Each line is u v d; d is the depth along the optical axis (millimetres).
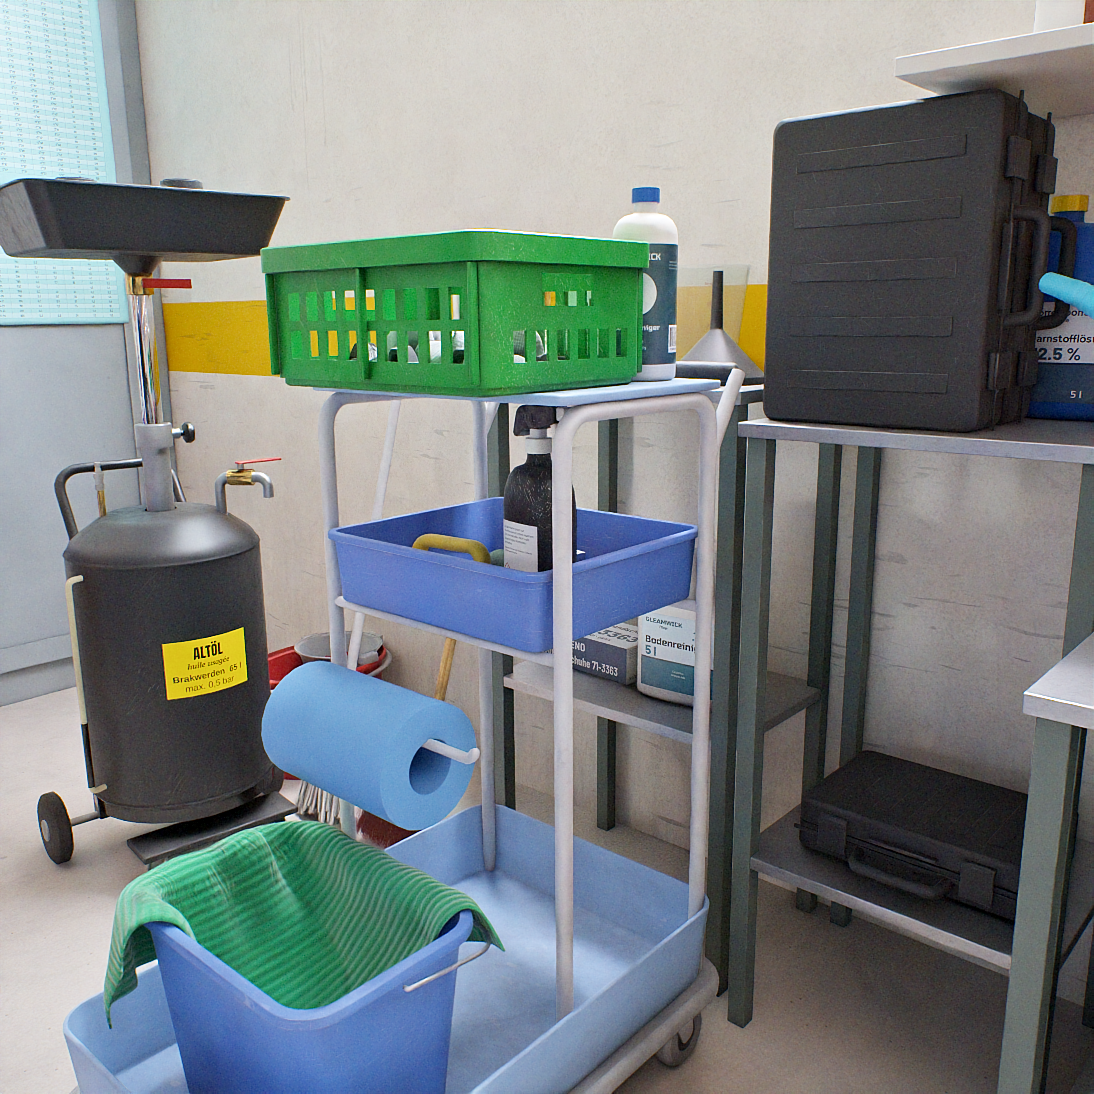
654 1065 1536
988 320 1225
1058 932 1256
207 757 1981
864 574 1728
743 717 1509
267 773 2116
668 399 1251
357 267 1149
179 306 3128
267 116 2677
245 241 1883
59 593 3057
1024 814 1490
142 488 3199
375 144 2421
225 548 1950
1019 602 1614
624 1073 1328
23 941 1859
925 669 1737
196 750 1966
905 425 1307
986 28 1504
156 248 1789
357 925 1310
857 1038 1589
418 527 1527
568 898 1238
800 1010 1654
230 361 2993
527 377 1108
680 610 1710
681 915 1541
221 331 2997
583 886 1668
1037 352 1345
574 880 1680
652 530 1458
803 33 1688
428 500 2514
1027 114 1227
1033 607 1601
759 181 1785
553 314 1126
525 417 1263
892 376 1305
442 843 1730
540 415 1239
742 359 1578
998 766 1682
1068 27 1073
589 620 1251
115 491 3143
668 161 1900
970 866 1381
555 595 1157
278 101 2636
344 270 1178
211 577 1926
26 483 2941
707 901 1487
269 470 2956
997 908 1378
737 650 1569
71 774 2542
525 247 1061
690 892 1492
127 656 1902
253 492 3032
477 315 1046
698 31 1813
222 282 2950
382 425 2582
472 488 2403
